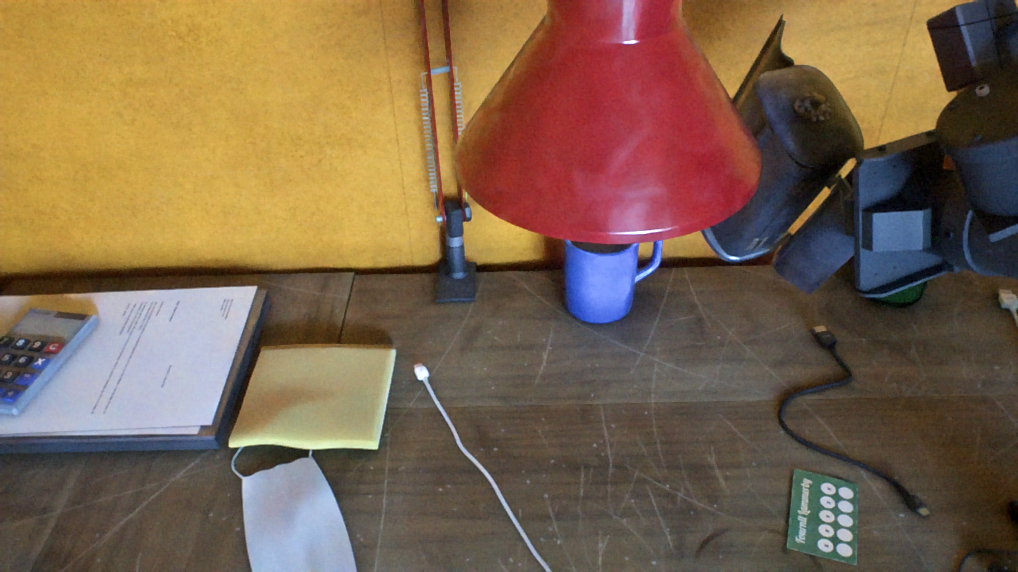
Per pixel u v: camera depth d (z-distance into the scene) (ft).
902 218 1.574
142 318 2.940
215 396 2.625
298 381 2.714
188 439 2.509
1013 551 2.201
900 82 2.874
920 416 2.584
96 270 3.277
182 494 2.420
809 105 1.843
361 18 2.684
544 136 1.465
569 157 1.446
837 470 2.427
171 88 2.815
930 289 3.076
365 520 2.331
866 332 2.898
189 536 2.305
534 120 1.477
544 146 1.465
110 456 2.541
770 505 2.336
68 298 3.043
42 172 3.000
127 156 2.970
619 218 1.439
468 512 2.344
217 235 3.190
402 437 2.571
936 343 2.845
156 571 2.220
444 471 2.461
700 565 2.192
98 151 2.954
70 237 3.177
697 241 3.270
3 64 2.747
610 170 1.434
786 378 2.731
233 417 2.656
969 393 2.657
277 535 2.262
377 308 3.072
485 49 2.760
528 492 2.393
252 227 3.172
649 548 2.237
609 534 2.275
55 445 2.533
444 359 2.845
